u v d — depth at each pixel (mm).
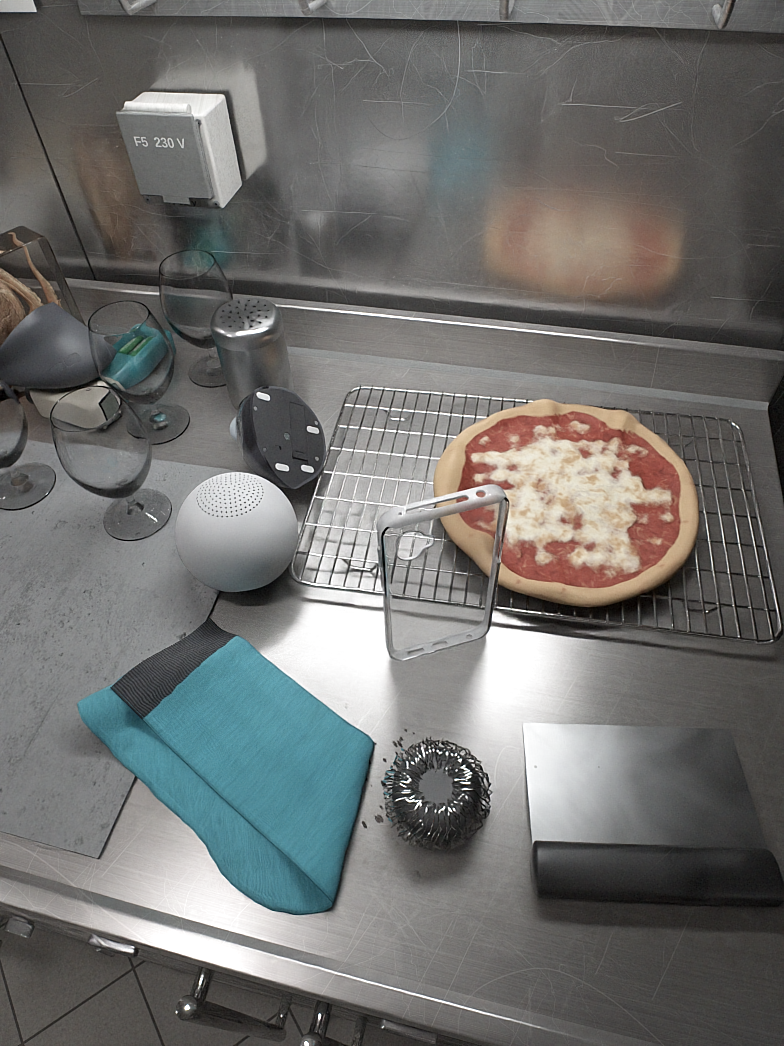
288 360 711
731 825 443
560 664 531
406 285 732
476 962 408
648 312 691
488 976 403
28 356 663
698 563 564
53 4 593
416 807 433
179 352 805
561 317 718
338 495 651
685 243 629
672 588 571
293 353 793
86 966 1183
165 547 615
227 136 633
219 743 496
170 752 494
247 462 641
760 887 409
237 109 629
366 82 587
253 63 596
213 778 480
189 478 669
